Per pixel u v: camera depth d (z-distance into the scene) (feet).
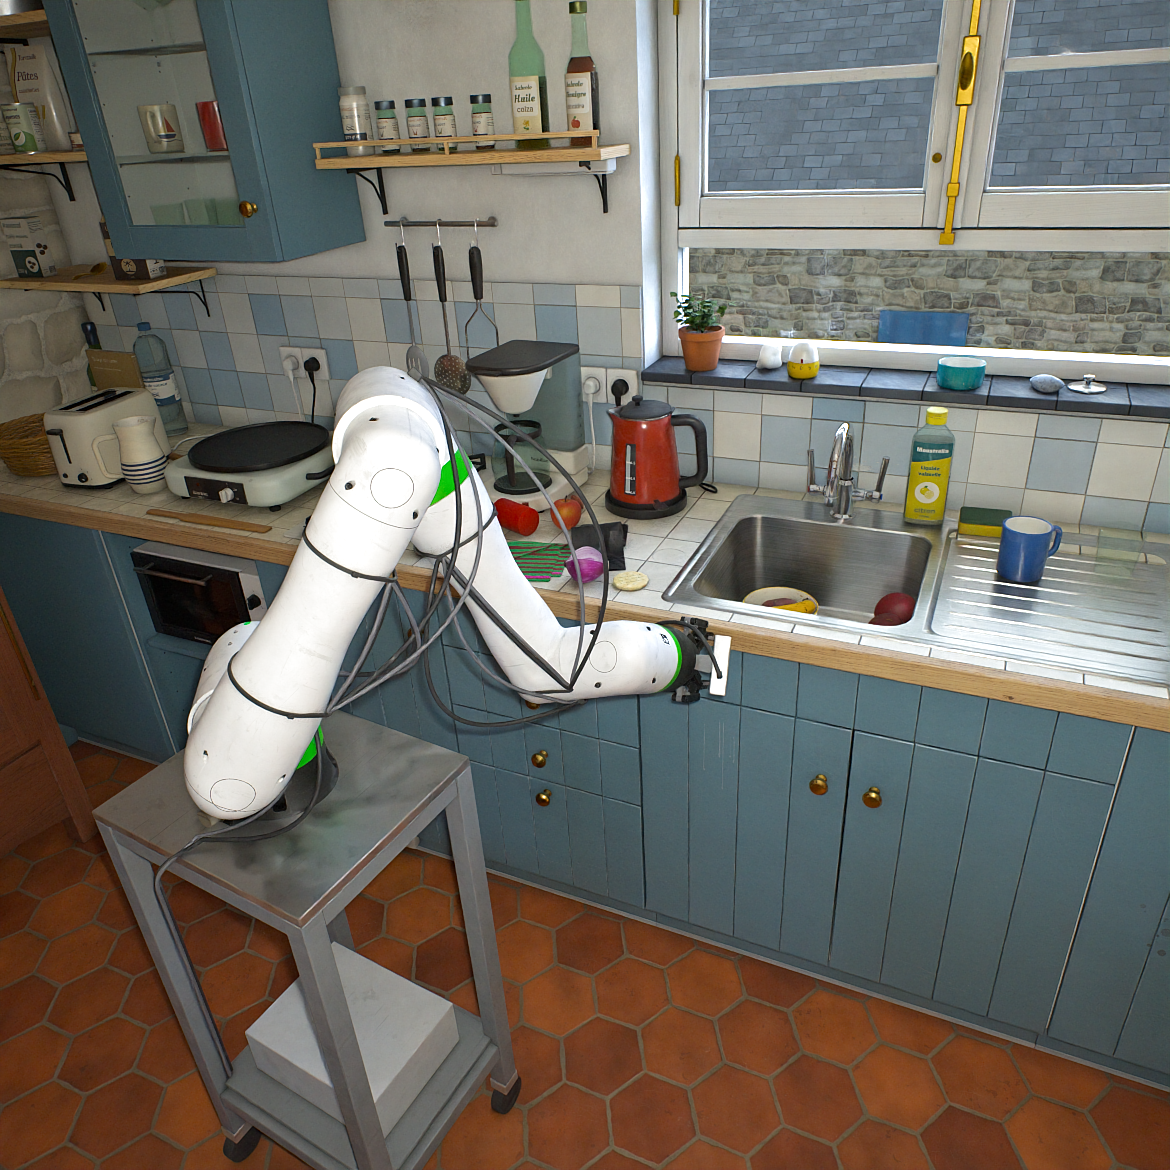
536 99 5.769
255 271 7.799
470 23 6.082
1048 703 4.385
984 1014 5.642
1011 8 5.167
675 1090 5.754
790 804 5.528
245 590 7.050
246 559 7.190
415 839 7.595
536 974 6.574
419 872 7.513
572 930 6.904
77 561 7.558
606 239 6.367
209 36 5.796
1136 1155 5.261
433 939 6.901
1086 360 5.785
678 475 6.349
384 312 7.389
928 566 5.457
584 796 6.267
